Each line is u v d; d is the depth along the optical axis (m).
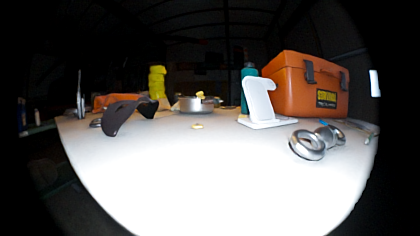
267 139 0.144
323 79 0.219
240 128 0.212
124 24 4.967
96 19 3.225
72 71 1.672
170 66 2.671
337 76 0.181
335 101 0.203
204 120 0.295
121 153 0.103
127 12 3.895
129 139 0.147
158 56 9.659
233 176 0.076
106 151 0.099
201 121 0.283
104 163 0.076
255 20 5.001
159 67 0.680
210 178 0.076
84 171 0.053
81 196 0.431
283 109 0.323
